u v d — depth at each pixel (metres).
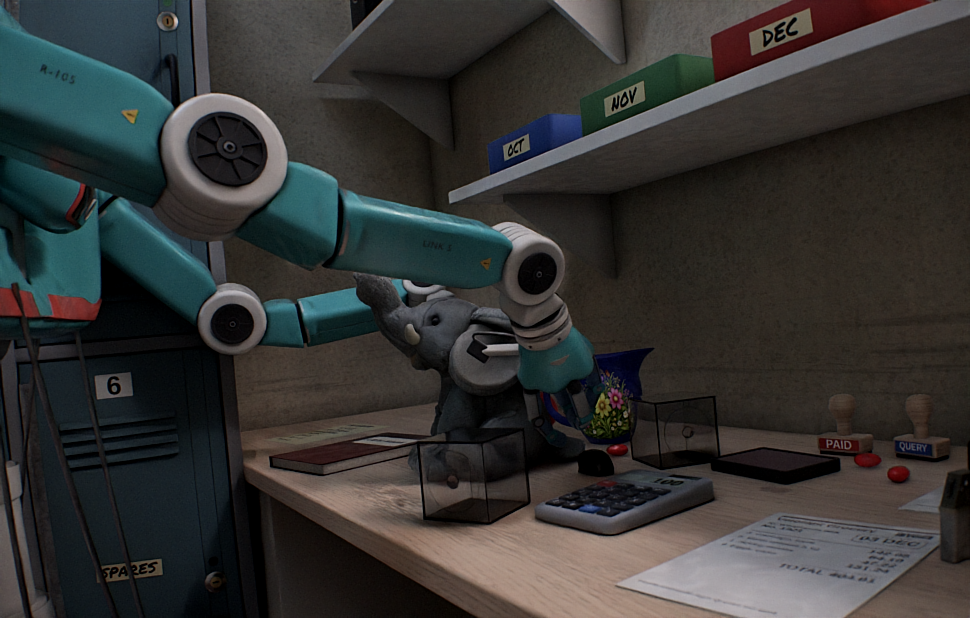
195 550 1.145
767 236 1.045
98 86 0.527
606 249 1.306
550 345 0.768
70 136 0.512
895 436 0.905
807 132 0.947
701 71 0.836
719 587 0.496
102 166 0.536
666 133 0.885
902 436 0.815
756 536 0.595
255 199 0.568
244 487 1.183
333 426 1.550
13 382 1.025
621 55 1.248
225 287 1.104
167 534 1.125
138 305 1.120
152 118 0.544
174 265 1.046
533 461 0.937
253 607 1.181
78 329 0.862
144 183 0.553
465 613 1.298
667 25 1.170
